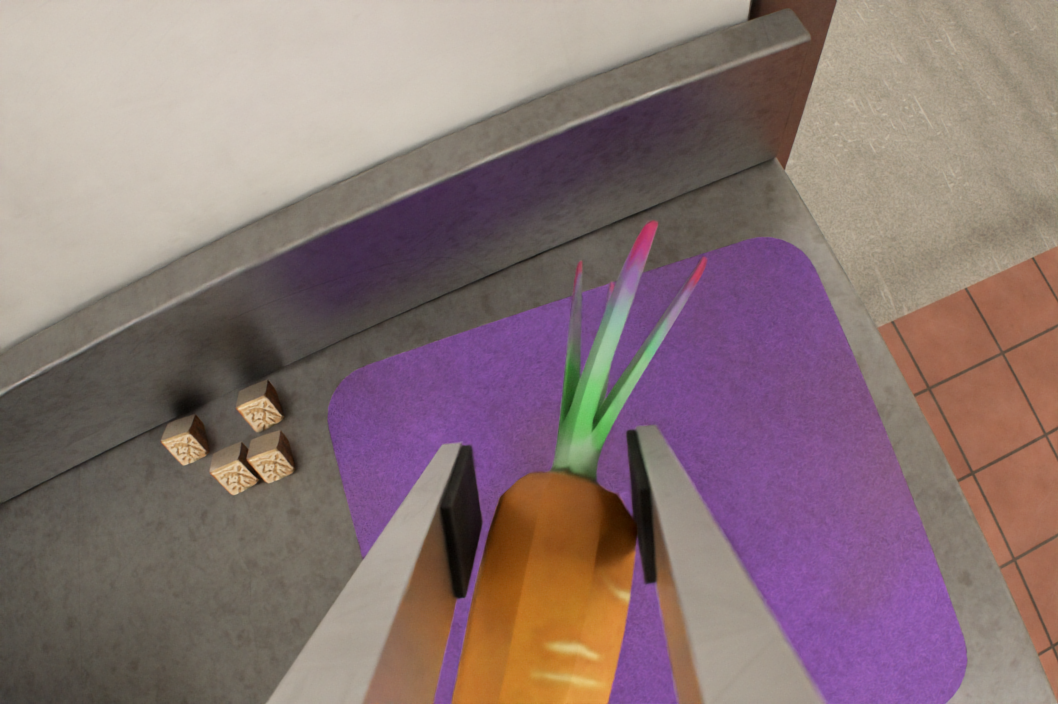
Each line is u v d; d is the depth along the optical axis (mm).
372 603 109
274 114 292
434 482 152
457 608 382
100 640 399
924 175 1367
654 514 136
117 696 391
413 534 130
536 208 377
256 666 388
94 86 241
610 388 399
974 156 1367
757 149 404
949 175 1363
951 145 1376
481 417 403
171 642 395
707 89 337
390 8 267
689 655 93
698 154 387
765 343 397
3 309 321
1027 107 1380
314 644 100
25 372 327
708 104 348
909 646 357
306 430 413
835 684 357
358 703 87
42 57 220
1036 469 1230
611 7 309
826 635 362
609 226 422
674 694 363
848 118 1408
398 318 422
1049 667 1156
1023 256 1314
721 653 89
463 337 413
